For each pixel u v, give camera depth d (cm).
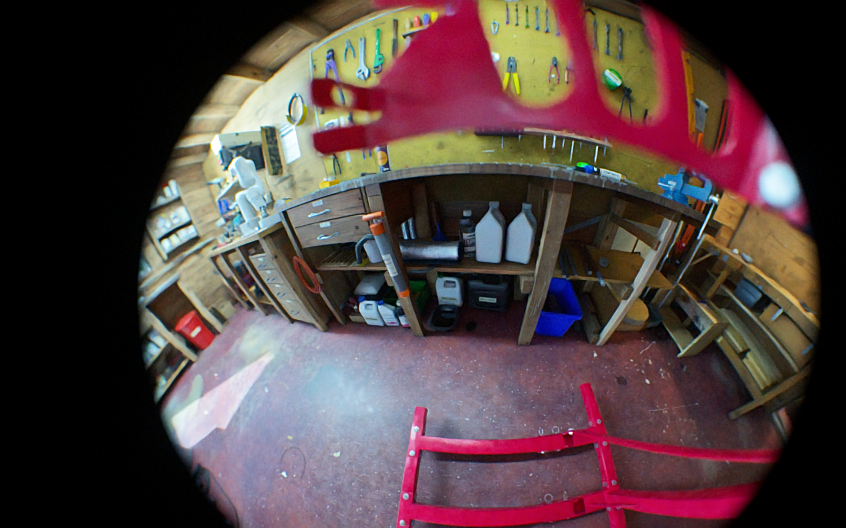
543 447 53.4
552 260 68.0
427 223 105.6
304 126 59.0
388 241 66.0
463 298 137.4
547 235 61.4
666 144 8.0
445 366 96.8
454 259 76.3
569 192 49.9
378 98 11.3
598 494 35.3
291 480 34.9
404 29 29.3
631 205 84.0
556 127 10.9
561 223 57.6
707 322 77.7
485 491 48.5
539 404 78.6
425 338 112.1
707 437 40.8
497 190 92.8
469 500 45.5
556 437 55.9
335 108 8.8
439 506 38.0
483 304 127.9
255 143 50.3
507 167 47.1
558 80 46.7
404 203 87.6
